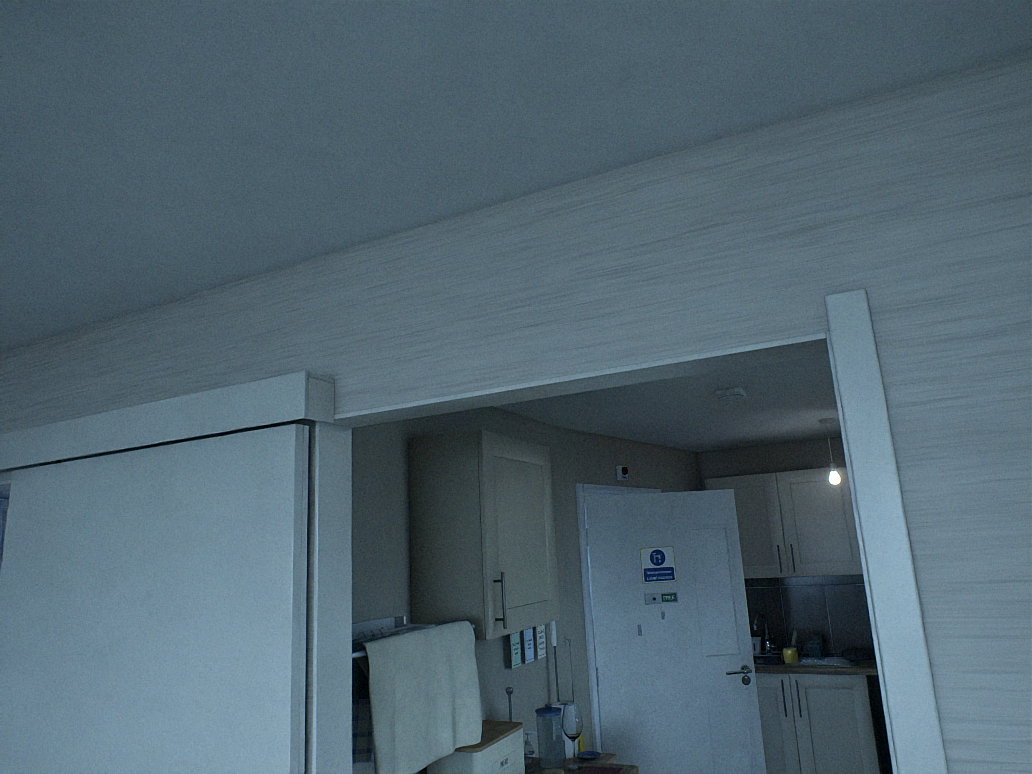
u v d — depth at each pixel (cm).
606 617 388.2
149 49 89.9
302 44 90.8
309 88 99.5
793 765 427.0
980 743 87.5
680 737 376.2
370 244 149.0
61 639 163.1
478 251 136.1
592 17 89.1
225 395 147.9
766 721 438.8
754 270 111.4
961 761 88.0
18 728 164.5
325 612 139.6
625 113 109.6
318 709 133.9
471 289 135.2
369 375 142.6
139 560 155.7
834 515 466.4
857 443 98.9
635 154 121.5
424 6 85.7
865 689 417.4
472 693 207.0
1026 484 90.3
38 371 197.1
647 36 93.0
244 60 93.1
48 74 93.2
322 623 138.4
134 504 159.9
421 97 103.0
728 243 114.1
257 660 135.4
